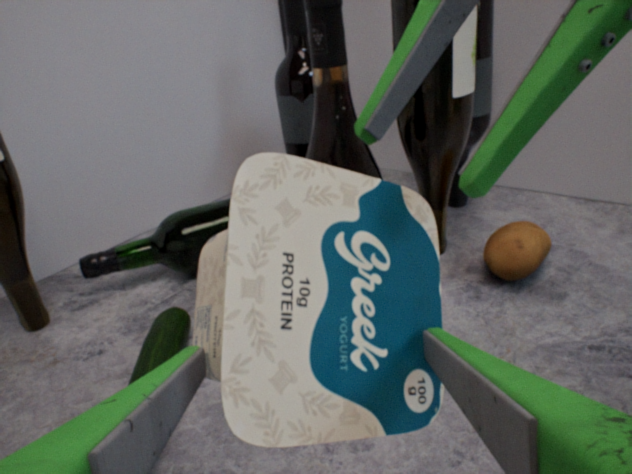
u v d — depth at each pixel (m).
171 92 0.725
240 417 0.093
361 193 0.121
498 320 0.458
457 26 0.130
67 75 0.611
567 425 0.057
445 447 0.340
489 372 0.080
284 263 0.105
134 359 0.468
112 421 0.071
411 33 0.126
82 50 0.618
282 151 0.929
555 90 0.101
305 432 0.100
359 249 0.117
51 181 0.623
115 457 0.066
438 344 0.106
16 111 0.577
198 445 0.367
